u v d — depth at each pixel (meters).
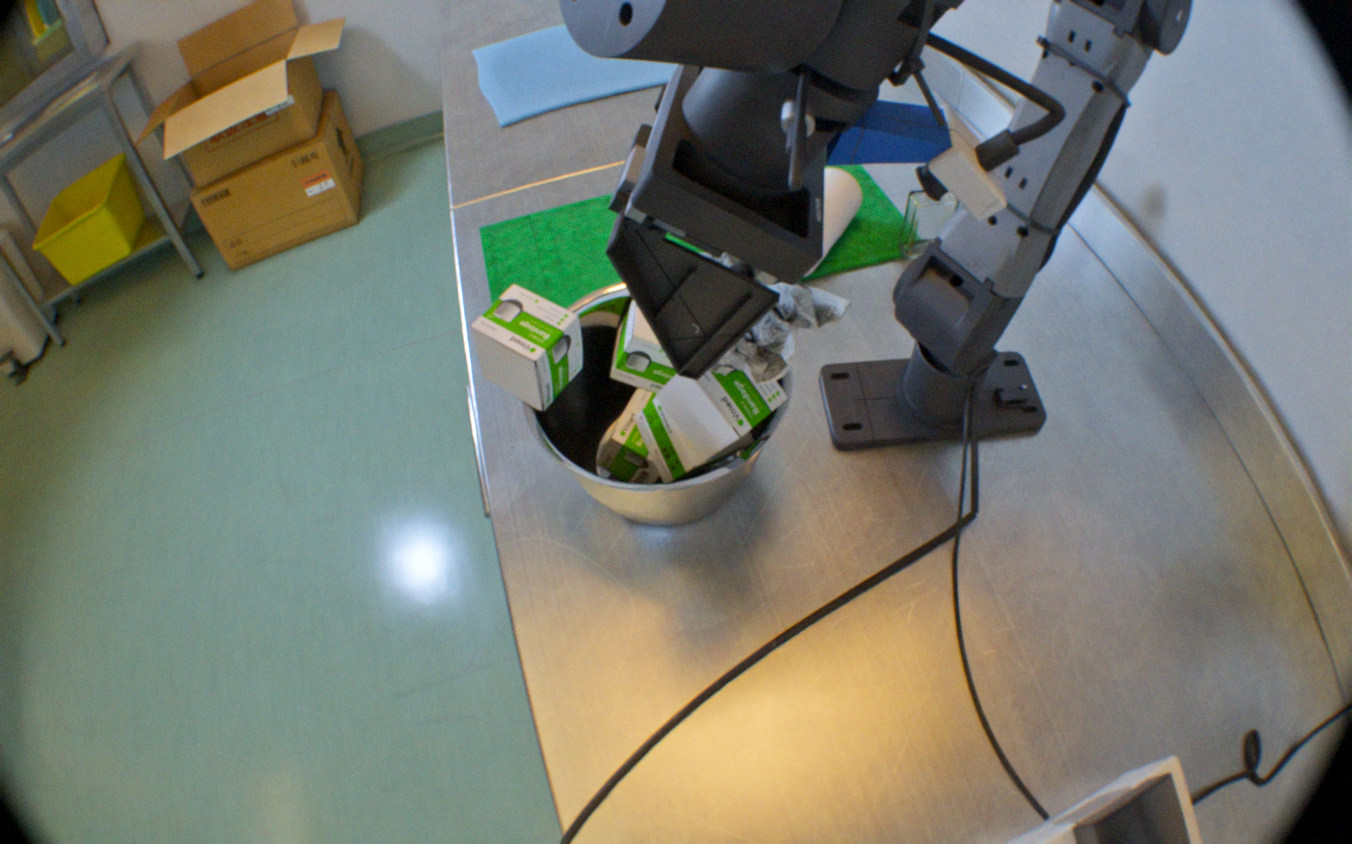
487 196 0.738
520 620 0.459
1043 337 0.566
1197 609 0.399
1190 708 0.356
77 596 1.380
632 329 0.454
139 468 1.625
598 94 0.843
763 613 0.450
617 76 0.872
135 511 1.538
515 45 0.974
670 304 0.295
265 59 1.846
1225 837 0.284
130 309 2.073
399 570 1.411
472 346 0.607
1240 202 0.442
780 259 0.257
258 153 1.817
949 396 0.482
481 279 0.657
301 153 1.859
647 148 0.266
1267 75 0.345
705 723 0.410
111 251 1.859
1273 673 0.349
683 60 0.175
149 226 2.002
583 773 0.395
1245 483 0.453
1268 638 0.367
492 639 1.312
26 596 1.373
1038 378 0.540
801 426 0.533
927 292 0.422
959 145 0.233
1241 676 0.357
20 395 1.899
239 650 1.304
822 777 0.381
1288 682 0.339
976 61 0.220
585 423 0.527
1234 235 0.464
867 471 0.505
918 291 0.427
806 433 0.529
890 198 0.687
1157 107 0.510
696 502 0.434
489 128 0.828
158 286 2.124
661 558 0.479
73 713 1.171
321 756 1.166
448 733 1.199
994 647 0.415
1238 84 0.387
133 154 1.622
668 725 0.404
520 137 0.805
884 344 0.573
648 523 0.481
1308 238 0.366
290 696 1.243
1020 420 0.506
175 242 1.941
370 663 1.288
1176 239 0.552
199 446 1.652
